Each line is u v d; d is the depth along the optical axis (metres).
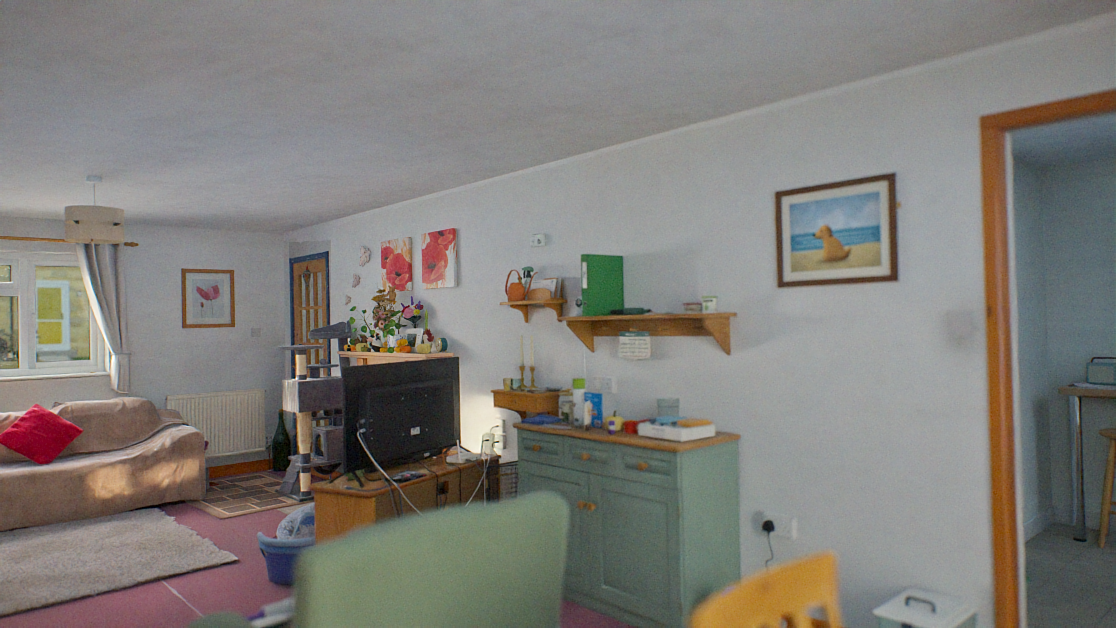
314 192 5.147
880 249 2.886
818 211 3.078
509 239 4.644
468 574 1.710
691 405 3.592
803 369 3.147
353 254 6.225
